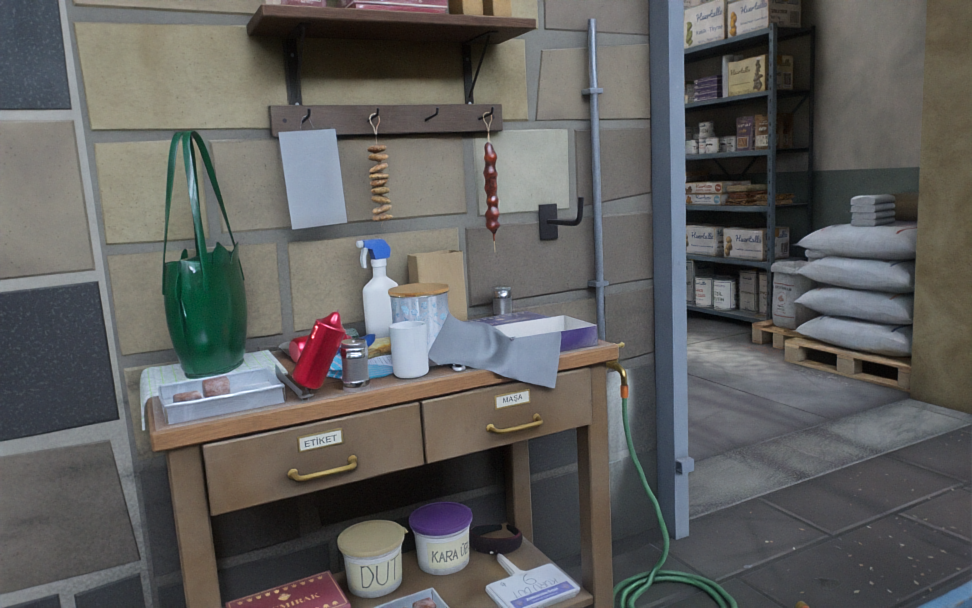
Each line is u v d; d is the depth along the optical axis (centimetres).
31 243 146.7
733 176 548.3
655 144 213.1
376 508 189.2
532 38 193.4
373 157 167.7
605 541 165.9
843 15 450.6
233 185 163.0
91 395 155.1
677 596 199.1
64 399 152.9
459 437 142.9
